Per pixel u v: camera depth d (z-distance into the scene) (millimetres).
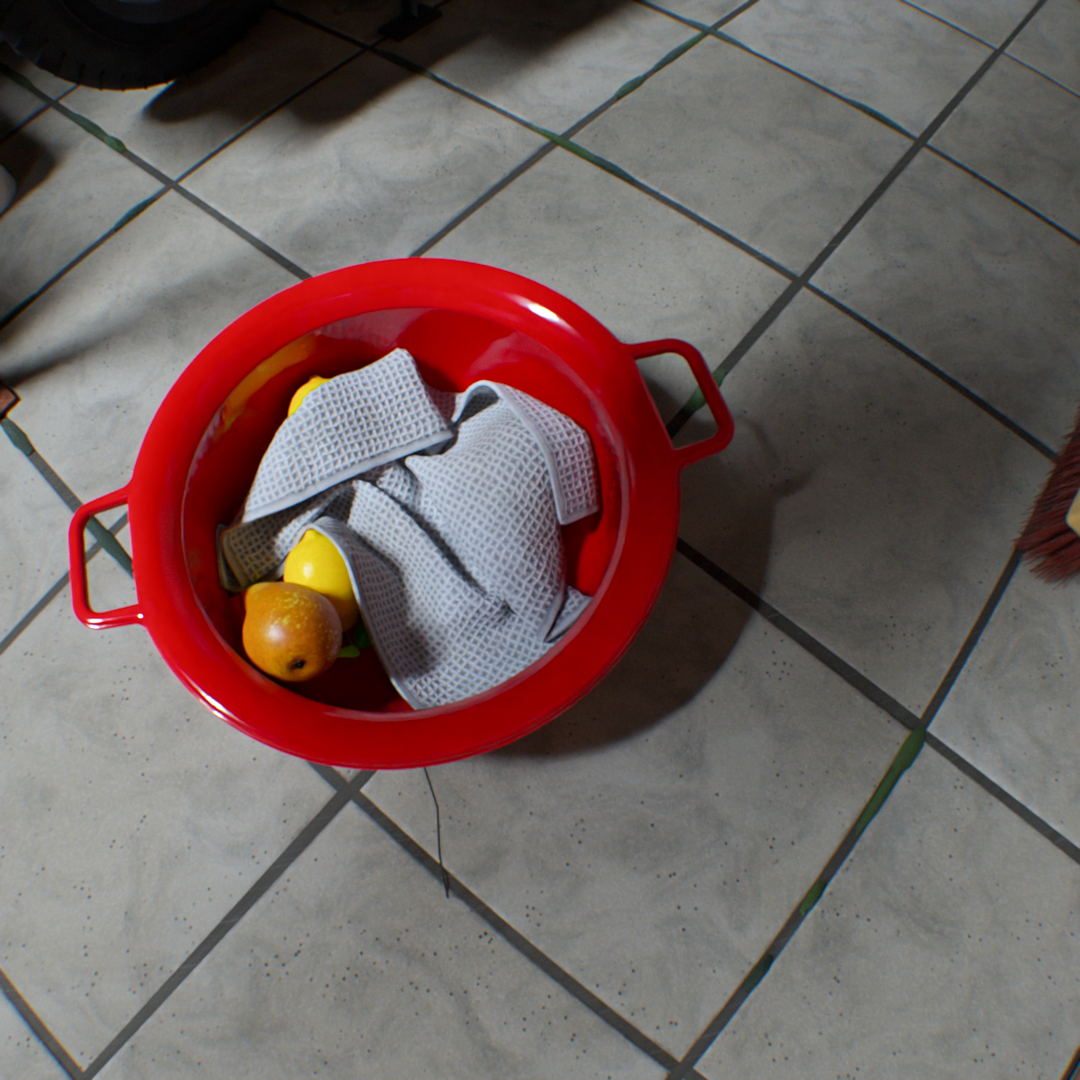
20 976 500
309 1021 495
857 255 756
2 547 640
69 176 828
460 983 507
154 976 505
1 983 498
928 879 527
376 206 784
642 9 932
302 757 454
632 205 782
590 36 905
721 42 902
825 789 556
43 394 702
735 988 503
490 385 618
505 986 506
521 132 828
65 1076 471
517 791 560
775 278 744
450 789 561
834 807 550
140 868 536
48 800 554
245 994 501
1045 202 801
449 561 621
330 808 558
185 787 561
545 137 826
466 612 587
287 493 588
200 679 466
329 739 453
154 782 562
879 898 524
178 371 708
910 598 615
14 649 601
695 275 745
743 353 709
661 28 914
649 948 515
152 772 565
